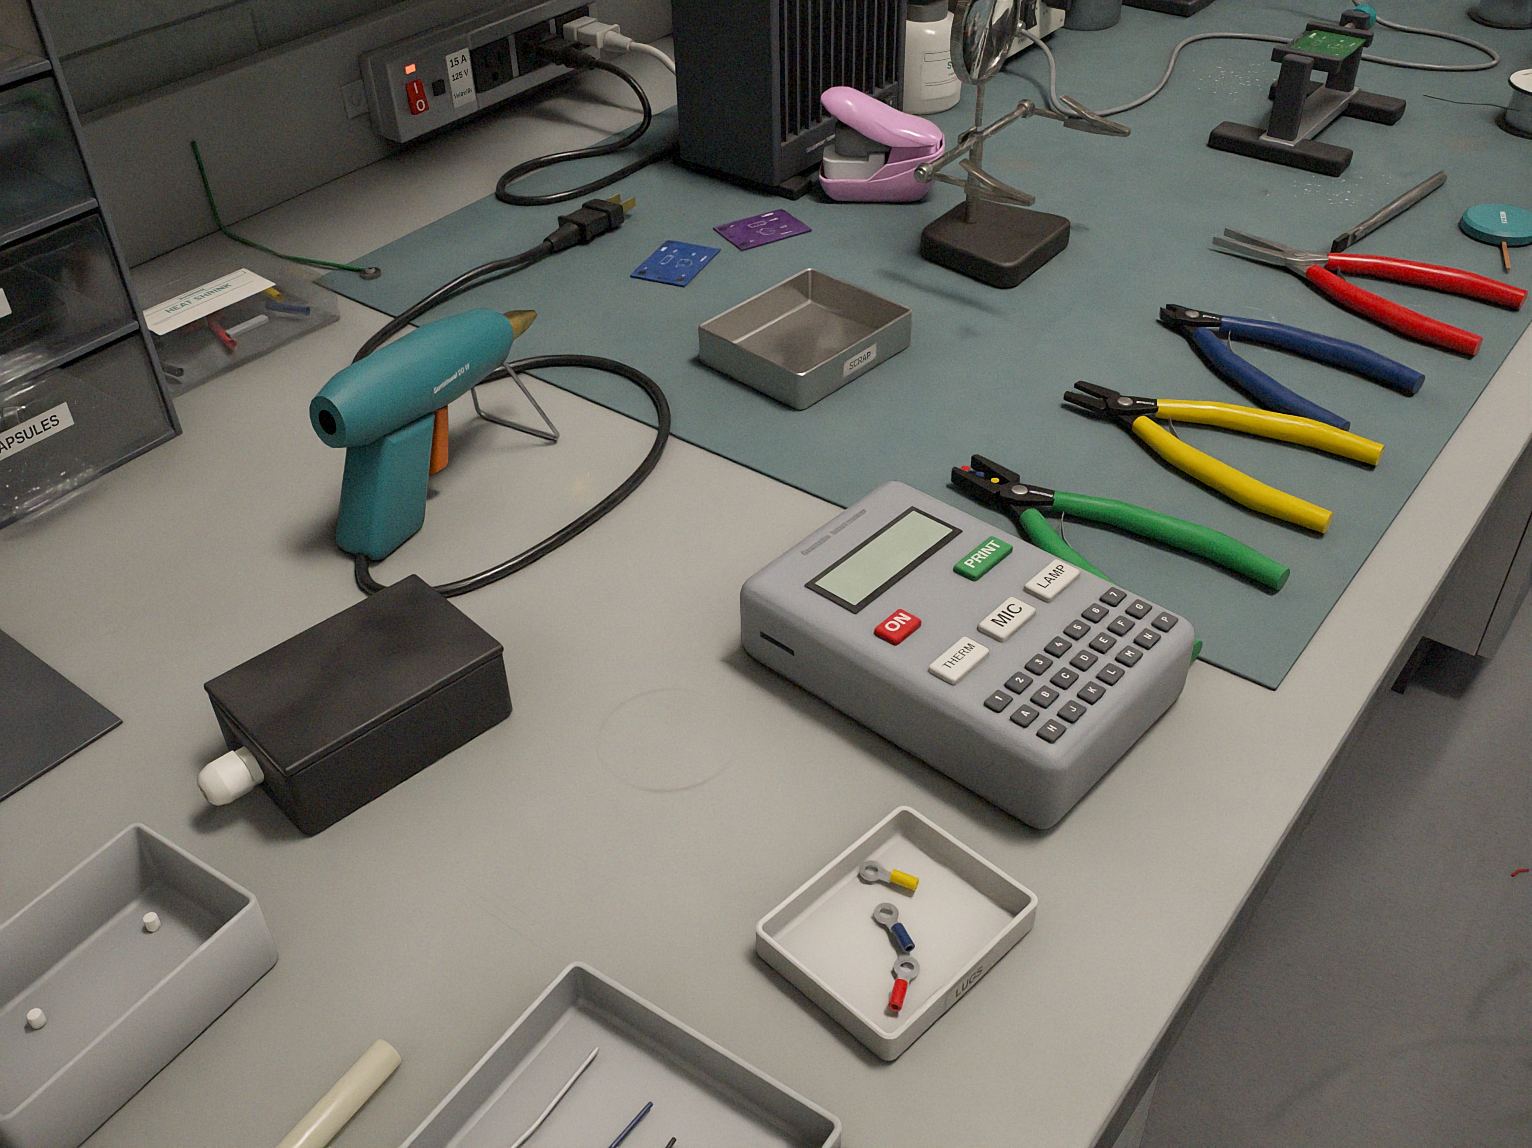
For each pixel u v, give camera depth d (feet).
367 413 1.949
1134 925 1.545
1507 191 2.932
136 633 1.966
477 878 1.619
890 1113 1.381
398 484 2.048
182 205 2.868
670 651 1.909
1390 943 5.009
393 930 1.565
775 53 2.806
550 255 2.817
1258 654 1.866
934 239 2.722
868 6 3.034
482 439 2.322
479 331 2.124
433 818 1.690
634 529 2.122
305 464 2.279
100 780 1.752
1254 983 4.897
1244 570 1.971
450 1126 1.352
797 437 2.291
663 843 1.651
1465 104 3.299
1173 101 3.359
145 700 1.861
